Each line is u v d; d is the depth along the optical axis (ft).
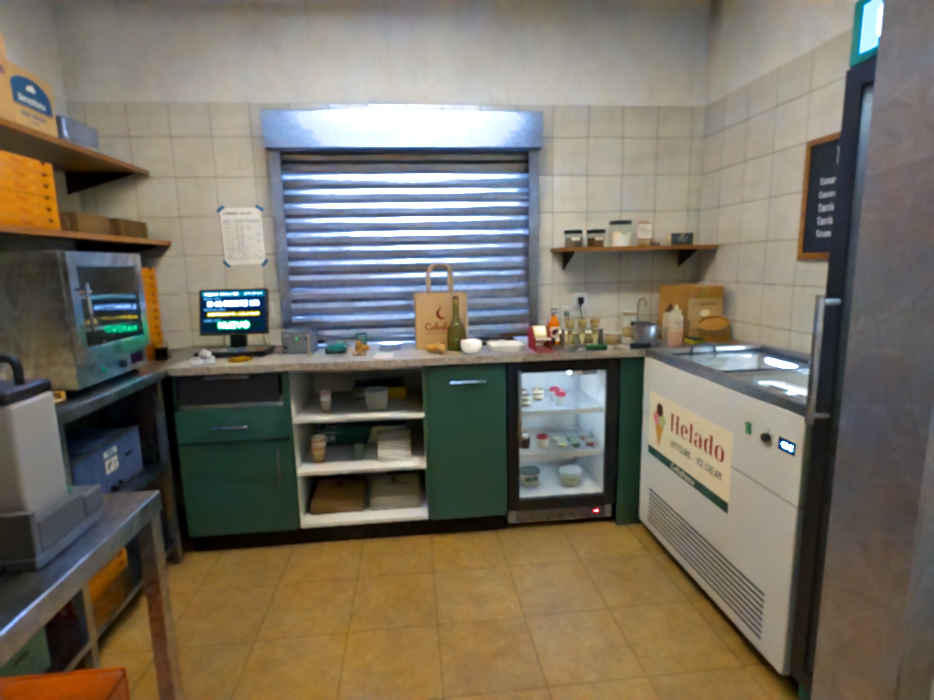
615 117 9.421
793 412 4.861
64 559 2.541
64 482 2.724
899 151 1.731
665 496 7.441
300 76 8.767
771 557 5.242
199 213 8.955
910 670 1.813
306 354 8.333
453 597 6.880
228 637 6.227
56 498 2.659
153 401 7.361
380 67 8.874
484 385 8.013
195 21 8.471
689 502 6.788
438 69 8.975
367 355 8.125
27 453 2.473
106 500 3.185
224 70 8.632
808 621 4.769
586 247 9.020
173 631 3.450
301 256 9.093
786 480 4.986
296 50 8.696
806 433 4.743
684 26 9.285
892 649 1.828
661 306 9.764
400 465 8.224
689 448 6.733
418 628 6.309
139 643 6.160
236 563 7.787
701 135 9.636
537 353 7.966
